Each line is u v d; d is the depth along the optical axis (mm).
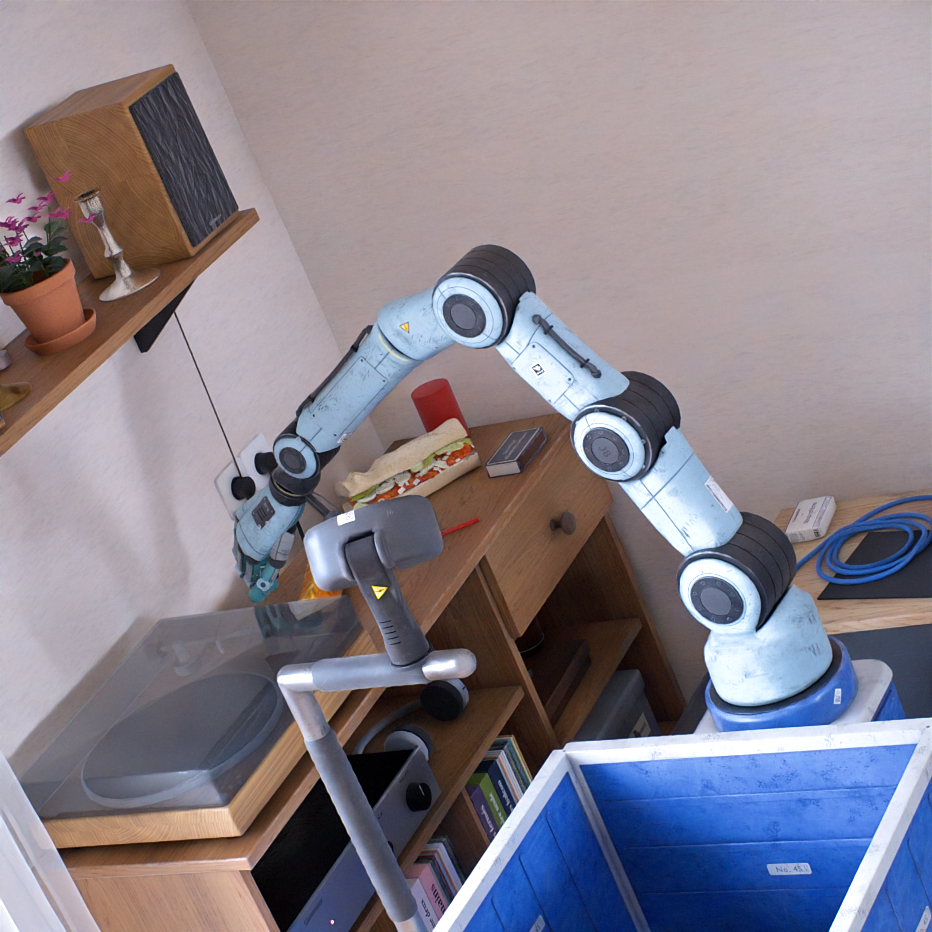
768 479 3935
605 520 4049
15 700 3352
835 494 3897
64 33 3643
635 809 3191
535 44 3694
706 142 3661
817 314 3738
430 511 2592
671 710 4206
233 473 3837
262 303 3984
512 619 3708
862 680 3159
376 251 4019
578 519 3926
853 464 3853
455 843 3637
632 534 4107
